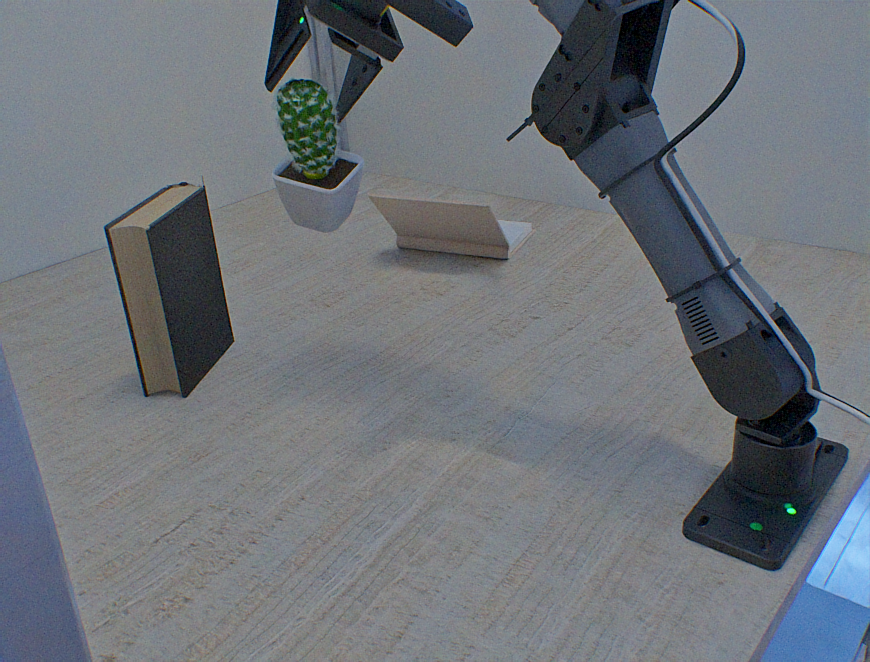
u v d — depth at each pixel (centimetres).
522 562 70.6
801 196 124.5
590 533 73.3
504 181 154.4
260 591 69.5
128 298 92.9
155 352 96.4
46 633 16.2
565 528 74.0
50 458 88.3
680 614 65.1
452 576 69.6
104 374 103.4
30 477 15.2
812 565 71.8
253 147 160.9
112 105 137.8
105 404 97.2
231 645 64.8
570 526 74.2
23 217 131.1
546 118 73.4
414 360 102.0
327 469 83.5
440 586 68.7
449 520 75.7
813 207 124.1
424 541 73.5
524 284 120.0
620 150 71.2
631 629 64.0
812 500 74.3
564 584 68.2
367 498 79.1
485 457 83.7
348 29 84.3
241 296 121.7
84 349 109.6
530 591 67.7
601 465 81.6
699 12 123.6
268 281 126.0
